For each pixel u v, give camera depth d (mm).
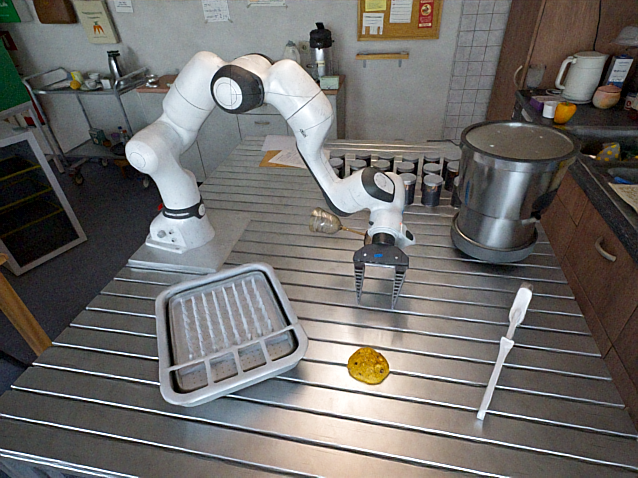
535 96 2070
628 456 698
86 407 821
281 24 2971
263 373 778
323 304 1040
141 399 829
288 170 1692
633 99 1902
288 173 1668
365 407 790
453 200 1373
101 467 722
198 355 865
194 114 964
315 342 928
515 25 2488
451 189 1468
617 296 1186
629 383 1104
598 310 1283
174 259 1187
